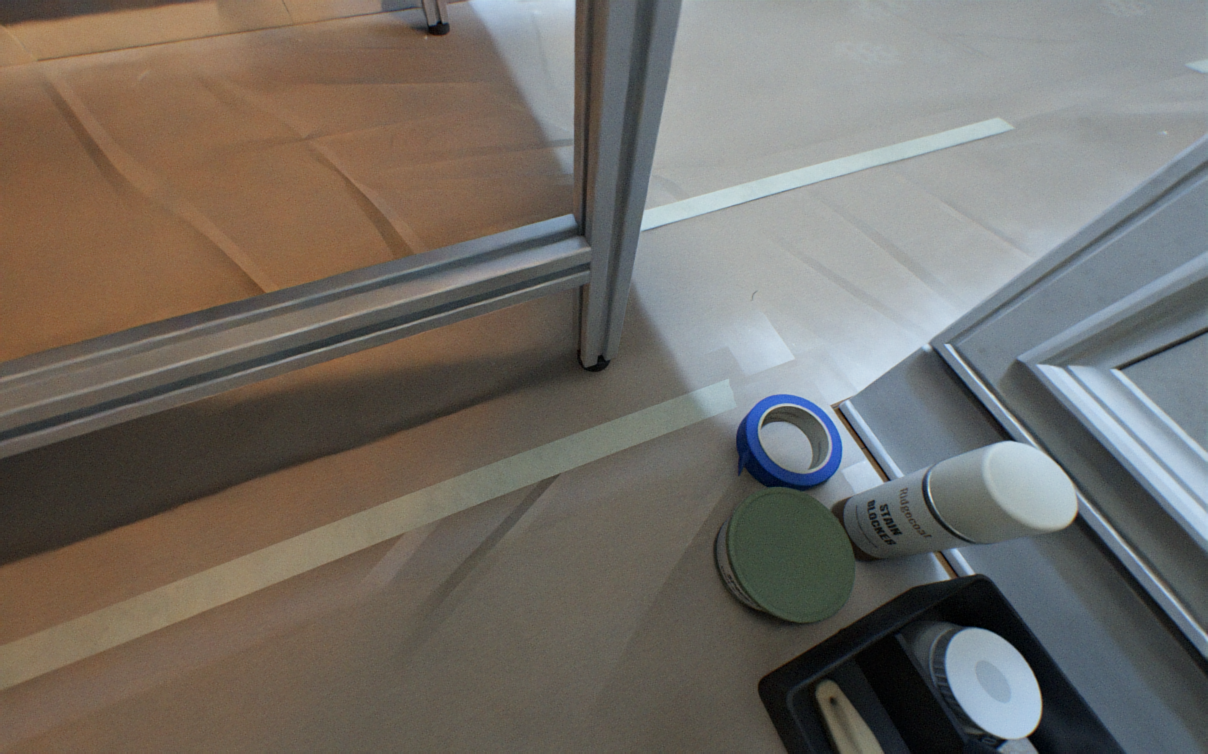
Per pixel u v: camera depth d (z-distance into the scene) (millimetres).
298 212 659
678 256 650
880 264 659
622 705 396
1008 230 704
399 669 402
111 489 465
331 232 643
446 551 449
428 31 909
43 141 708
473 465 493
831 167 756
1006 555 409
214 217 647
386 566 441
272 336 304
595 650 415
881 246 677
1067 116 861
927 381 428
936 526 338
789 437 523
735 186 724
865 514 412
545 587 438
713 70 884
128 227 632
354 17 920
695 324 595
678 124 797
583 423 522
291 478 478
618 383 548
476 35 909
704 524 472
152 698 385
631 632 423
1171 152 820
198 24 851
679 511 477
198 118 750
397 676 399
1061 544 362
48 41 797
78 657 395
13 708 378
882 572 457
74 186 665
